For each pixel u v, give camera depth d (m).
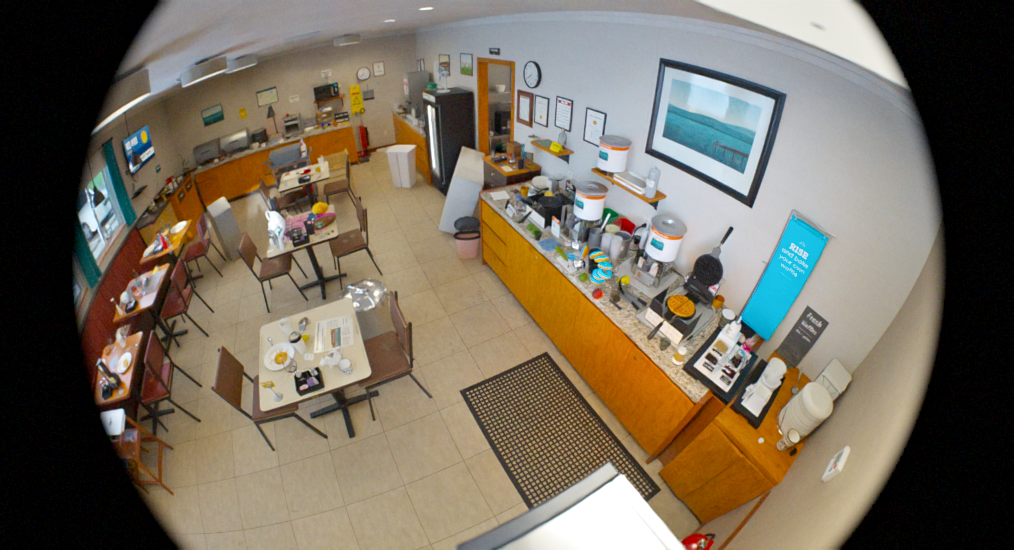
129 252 2.616
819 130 1.162
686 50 1.697
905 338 0.664
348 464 1.987
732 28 1.330
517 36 3.175
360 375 1.794
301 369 1.632
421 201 5.095
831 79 0.982
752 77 1.397
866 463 0.444
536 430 2.301
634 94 2.213
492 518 1.773
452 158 4.872
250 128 5.307
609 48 2.234
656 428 1.883
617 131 2.498
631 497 0.538
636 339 1.863
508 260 3.191
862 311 1.140
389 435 2.212
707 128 1.788
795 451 1.142
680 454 1.690
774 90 1.300
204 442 1.829
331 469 1.934
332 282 3.553
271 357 1.818
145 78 0.682
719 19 1.266
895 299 0.928
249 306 3.165
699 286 1.906
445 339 2.983
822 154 1.192
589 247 2.544
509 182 3.514
